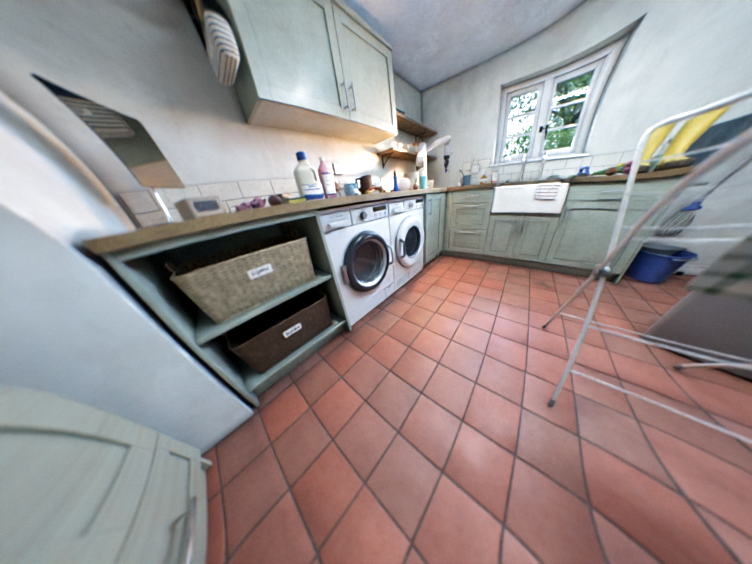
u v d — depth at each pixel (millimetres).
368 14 939
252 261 643
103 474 296
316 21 730
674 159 827
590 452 454
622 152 1143
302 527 413
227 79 628
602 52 1060
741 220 984
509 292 1333
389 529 397
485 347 906
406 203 1339
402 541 375
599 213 1109
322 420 685
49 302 299
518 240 1580
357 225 1009
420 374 823
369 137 1400
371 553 363
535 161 1557
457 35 1138
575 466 436
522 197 1391
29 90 459
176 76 620
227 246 938
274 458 572
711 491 380
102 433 321
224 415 629
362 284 1128
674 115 964
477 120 1715
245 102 762
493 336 964
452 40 1182
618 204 1015
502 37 1164
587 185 1087
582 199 1141
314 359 988
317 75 819
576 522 355
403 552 359
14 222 265
